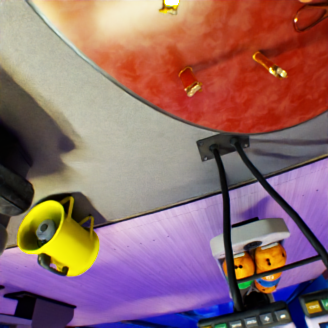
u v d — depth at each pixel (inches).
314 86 16.83
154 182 55.33
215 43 13.85
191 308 198.08
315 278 186.59
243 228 50.41
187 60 14.54
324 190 69.30
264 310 25.05
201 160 51.71
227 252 32.47
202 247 87.58
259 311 25.17
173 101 16.72
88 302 141.46
